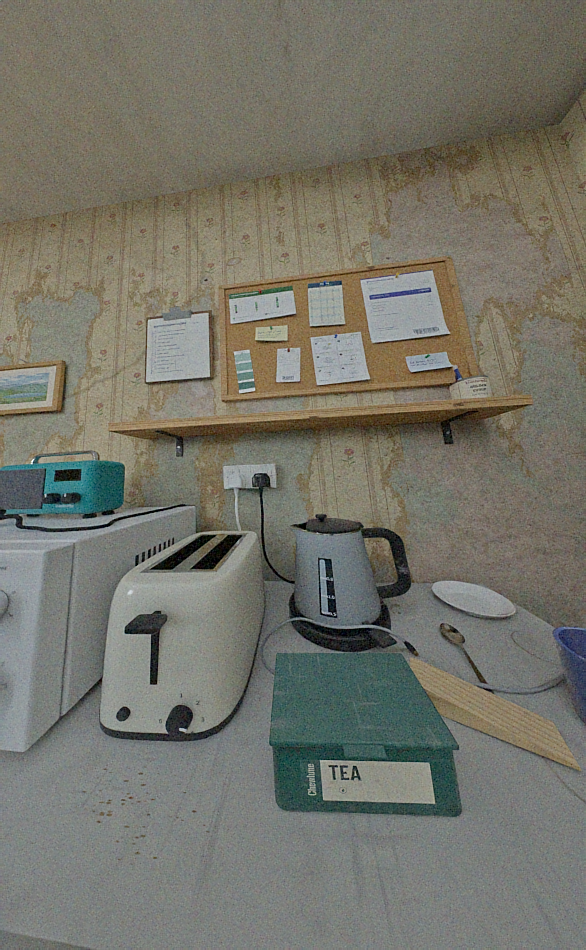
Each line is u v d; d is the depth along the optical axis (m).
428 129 0.693
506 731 0.205
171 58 0.561
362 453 0.600
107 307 0.773
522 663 0.289
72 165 0.742
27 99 0.612
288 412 0.508
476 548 0.536
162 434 0.615
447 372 0.598
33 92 0.602
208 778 0.189
